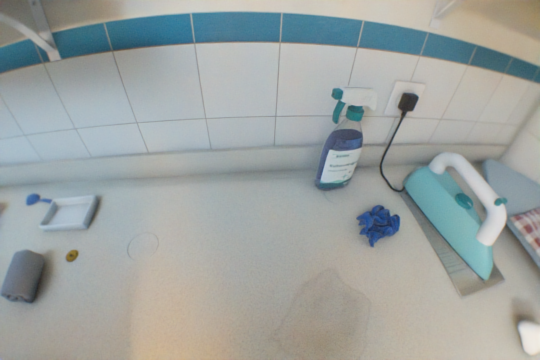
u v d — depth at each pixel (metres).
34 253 0.317
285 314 0.327
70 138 0.431
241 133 0.491
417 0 0.327
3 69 0.296
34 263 0.308
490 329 0.293
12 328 0.251
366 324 0.316
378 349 0.289
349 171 0.492
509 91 0.475
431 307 0.331
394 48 0.389
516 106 0.514
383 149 0.557
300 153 0.534
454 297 0.341
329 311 0.331
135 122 0.435
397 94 0.455
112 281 0.341
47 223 0.402
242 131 0.488
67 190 0.482
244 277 0.368
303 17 0.340
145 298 0.328
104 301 0.315
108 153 0.477
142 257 0.380
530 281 0.348
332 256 0.403
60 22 0.279
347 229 0.447
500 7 0.326
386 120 0.511
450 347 0.281
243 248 0.408
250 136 0.500
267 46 0.369
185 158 0.501
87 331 0.278
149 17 0.307
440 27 0.362
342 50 0.386
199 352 0.280
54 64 0.320
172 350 0.278
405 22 0.355
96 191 0.486
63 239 0.386
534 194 0.453
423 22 0.355
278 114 0.469
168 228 0.429
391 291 0.354
